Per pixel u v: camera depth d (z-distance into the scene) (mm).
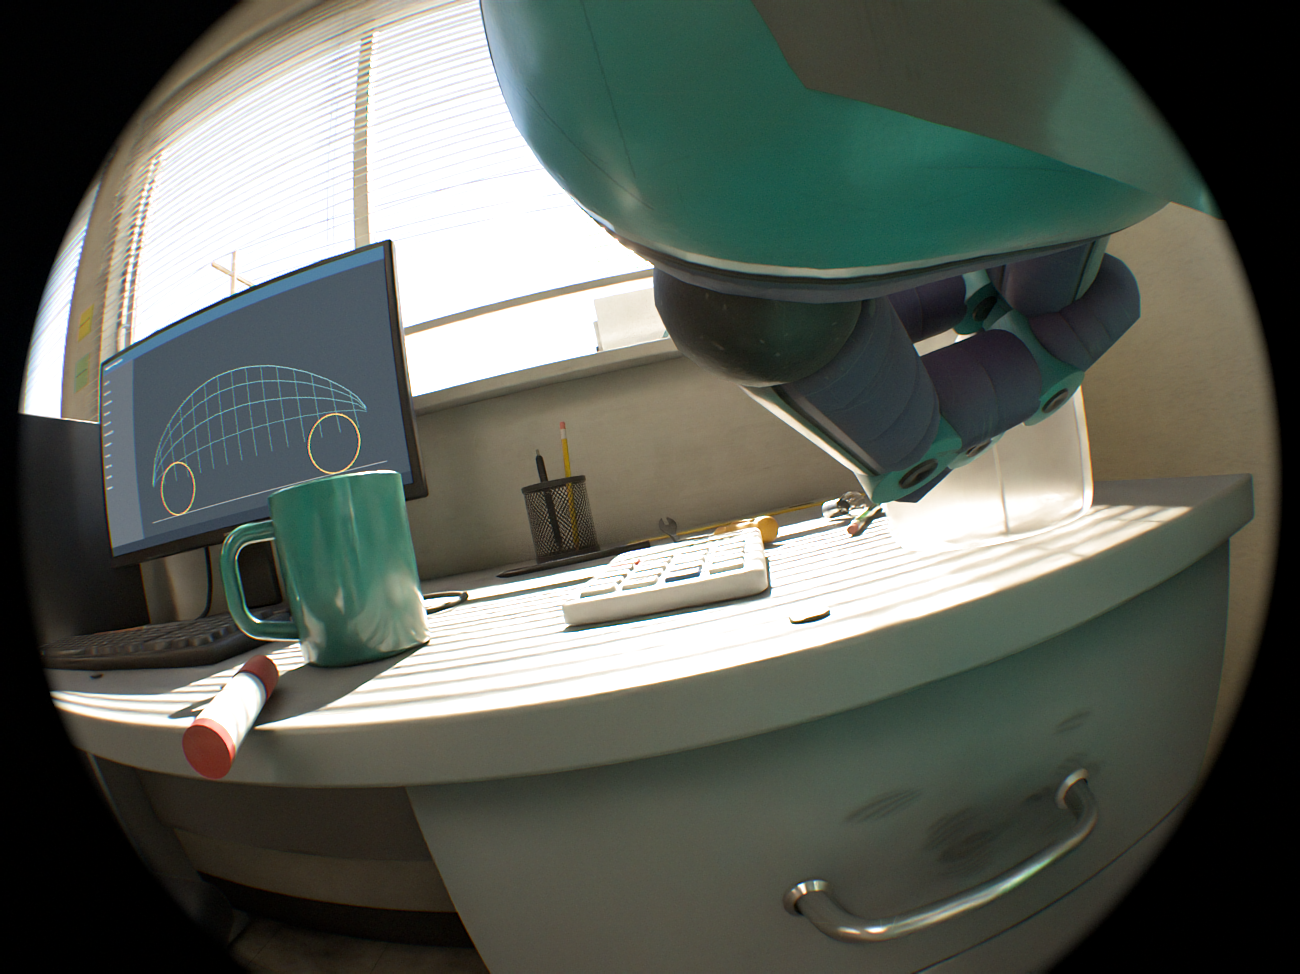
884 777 199
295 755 179
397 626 299
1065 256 63
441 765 179
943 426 72
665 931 197
